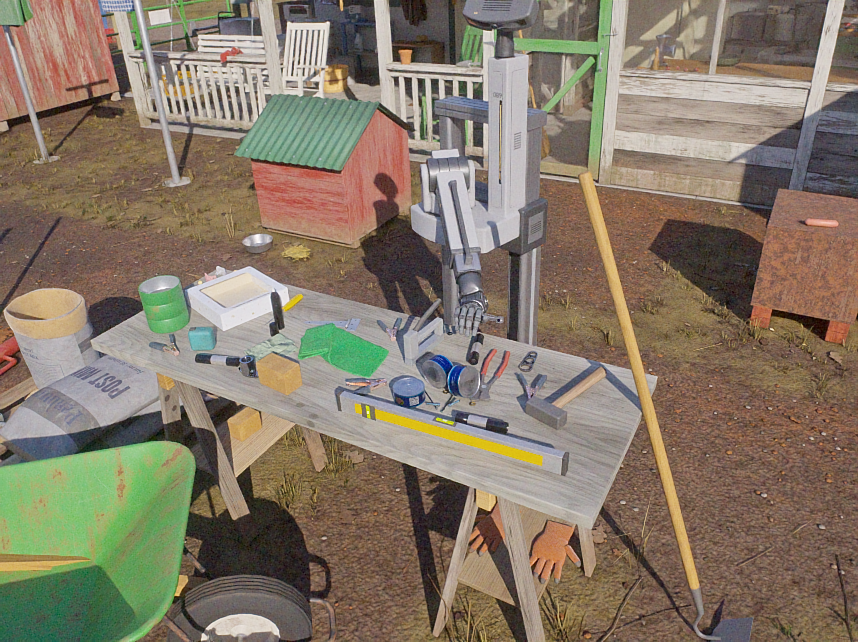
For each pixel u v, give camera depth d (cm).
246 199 548.2
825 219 326.0
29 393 304.9
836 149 451.7
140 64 743.1
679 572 218.7
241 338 210.4
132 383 257.6
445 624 206.0
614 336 346.1
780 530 231.8
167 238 483.2
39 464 182.8
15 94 802.8
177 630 161.8
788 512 239.2
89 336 286.5
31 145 735.8
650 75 488.0
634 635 200.0
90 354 288.1
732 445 270.8
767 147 472.8
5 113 797.5
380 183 462.2
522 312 257.5
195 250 462.1
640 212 491.1
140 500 183.8
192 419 213.3
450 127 247.3
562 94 526.6
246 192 563.9
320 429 173.8
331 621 189.0
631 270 408.7
